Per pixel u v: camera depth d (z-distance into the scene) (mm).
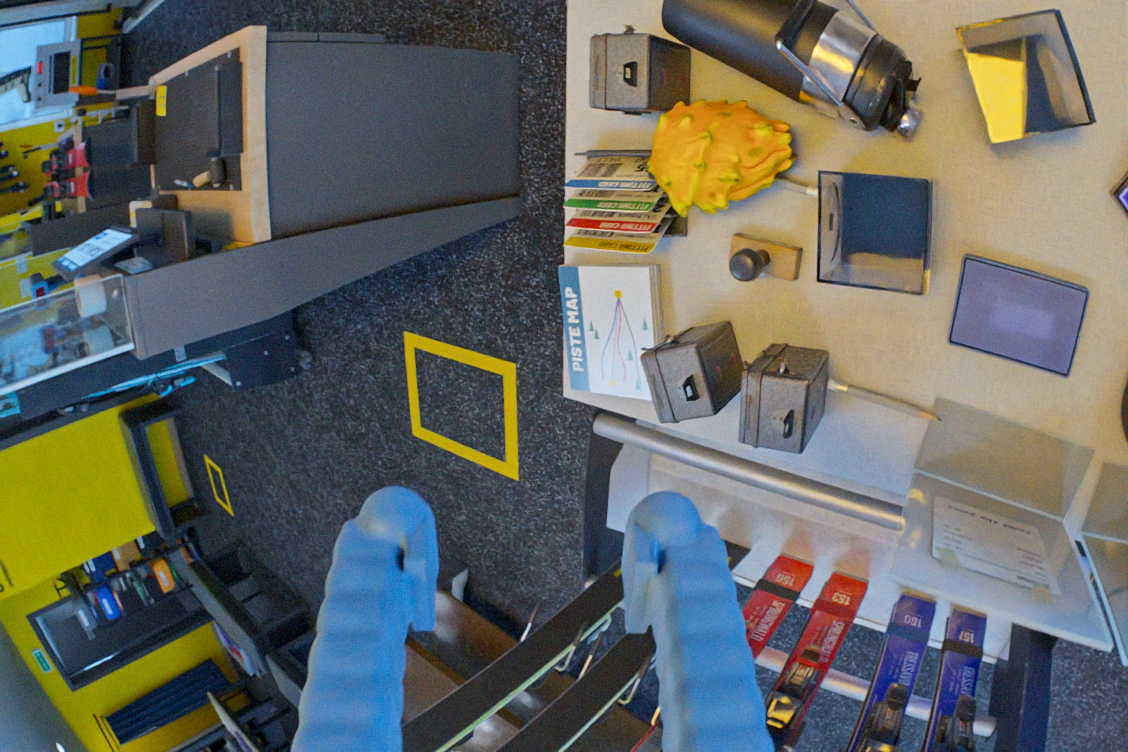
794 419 439
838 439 502
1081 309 341
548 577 2060
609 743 1902
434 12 1685
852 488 1196
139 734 4593
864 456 491
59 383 1618
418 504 244
